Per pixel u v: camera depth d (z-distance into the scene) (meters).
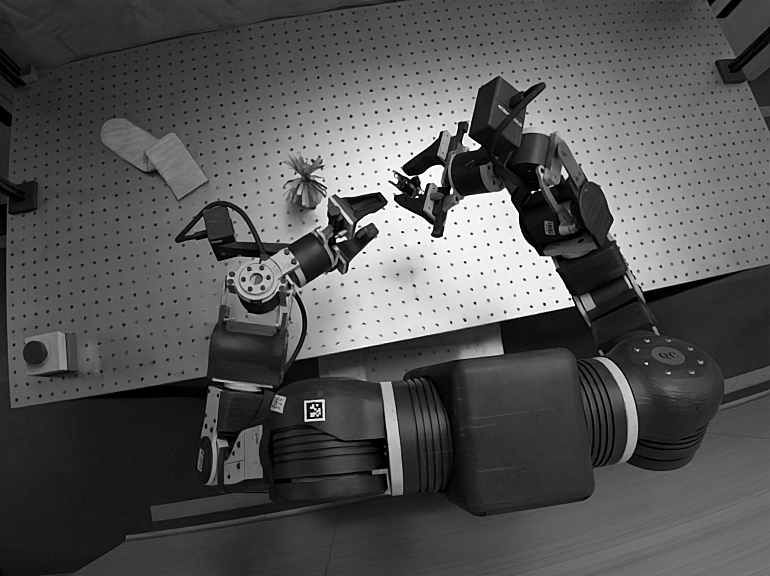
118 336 0.815
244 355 0.554
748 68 1.666
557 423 0.343
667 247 0.868
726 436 1.214
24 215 0.867
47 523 1.437
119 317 0.822
